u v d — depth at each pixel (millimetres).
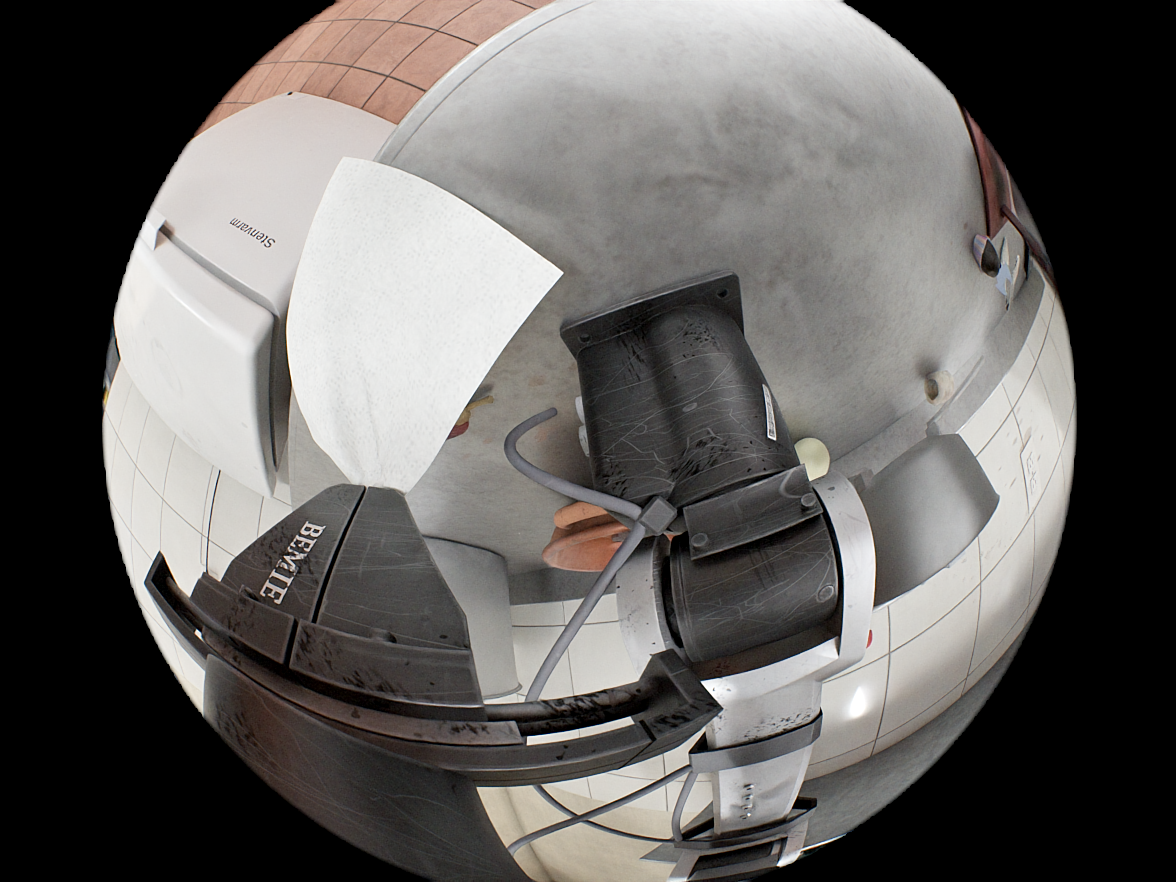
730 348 130
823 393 228
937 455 115
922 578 86
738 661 99
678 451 117
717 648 85
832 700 202
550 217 110
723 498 104
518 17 221
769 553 87
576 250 124
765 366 195
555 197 102
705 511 106
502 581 507
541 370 181
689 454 113
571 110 71
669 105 69
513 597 703
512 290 104
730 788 51
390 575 59
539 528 414
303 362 93
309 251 78
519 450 247
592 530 245
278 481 507
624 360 149
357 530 70
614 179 98
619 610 98
